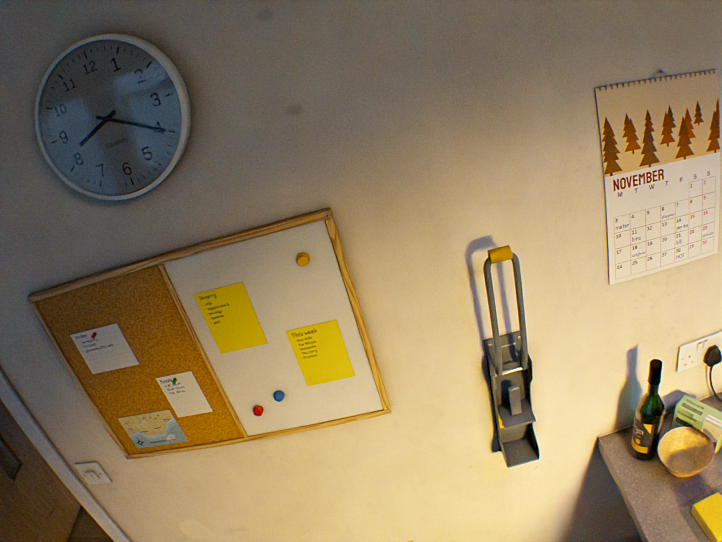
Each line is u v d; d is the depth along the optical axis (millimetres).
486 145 912
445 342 1105
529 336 1107
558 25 811
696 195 956
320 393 1140
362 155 916
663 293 1071
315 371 1110
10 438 2306
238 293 1018
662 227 988
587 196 961
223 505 1342
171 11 784
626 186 947
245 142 898
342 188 943
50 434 1218
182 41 810
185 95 827
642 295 1071
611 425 1255
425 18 808
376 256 1007
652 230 991
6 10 750
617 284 1055
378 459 1264
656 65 838
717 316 1111
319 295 1027
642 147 910
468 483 1324
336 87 859
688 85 850
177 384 1119
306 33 815
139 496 1328
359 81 856
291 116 880
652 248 1009
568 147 915
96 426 1201
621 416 1243
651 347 1141
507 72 852
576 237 1001
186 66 830
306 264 979
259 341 1071
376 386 1136
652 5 785
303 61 837
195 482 1295
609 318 1095
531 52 835
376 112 881
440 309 1067
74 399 1160
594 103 876
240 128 886
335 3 793
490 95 871
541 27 813
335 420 1174
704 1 774
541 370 1153
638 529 1010
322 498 1330
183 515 1366
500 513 1400
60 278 1007
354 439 1228
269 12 796
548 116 888
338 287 1020
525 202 964
